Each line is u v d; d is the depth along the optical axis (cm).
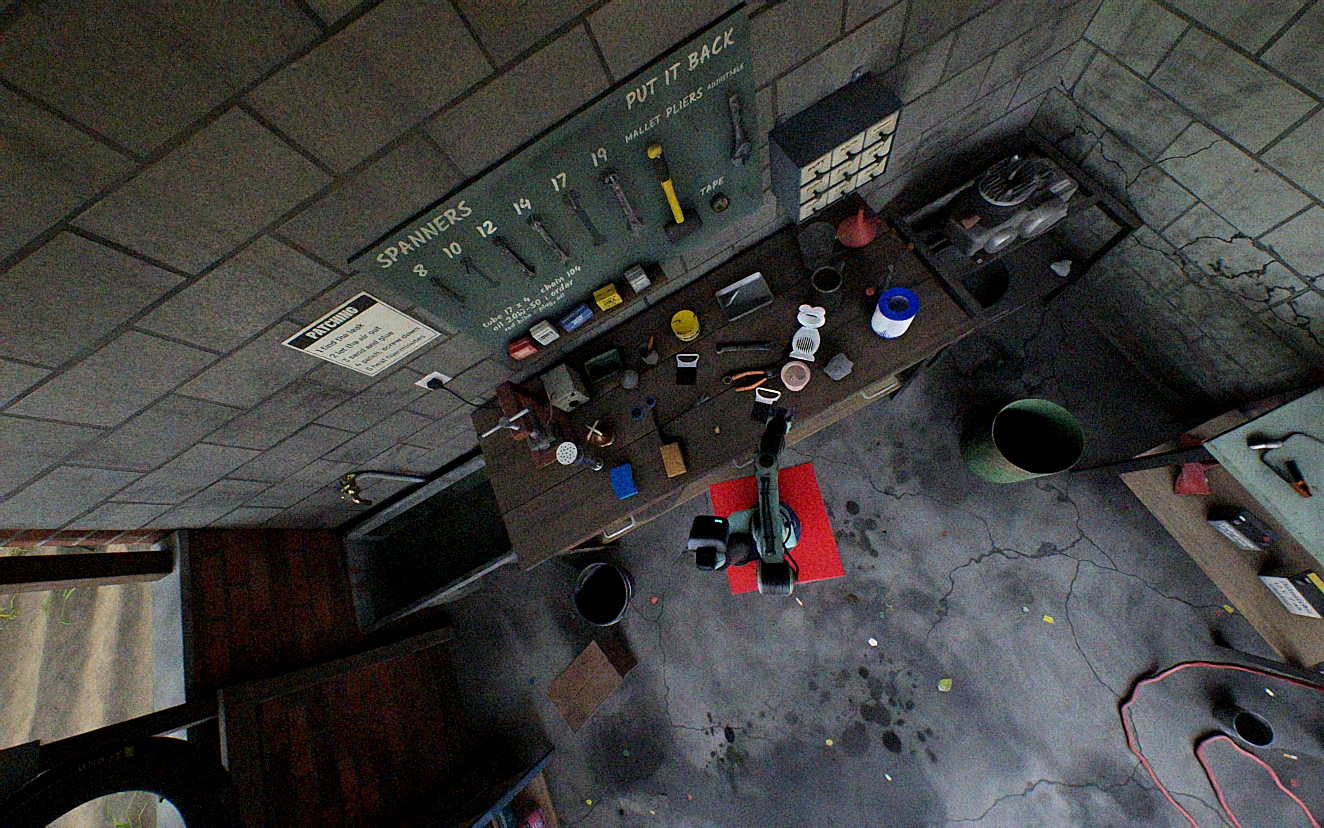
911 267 148.9
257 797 138.5
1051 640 179.1
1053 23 137.5
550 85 89.7
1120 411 193.6
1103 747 167.0
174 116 69.8
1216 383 168.5
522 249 119.6
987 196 145.3
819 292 143.6
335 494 177.3
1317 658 141.4
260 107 73.3
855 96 120.3
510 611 240.3
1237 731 159.0
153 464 130.3
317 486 179.3
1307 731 155.0
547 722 220.3
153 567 153.6
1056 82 164.6
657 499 151.7
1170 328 173.5
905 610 194.5
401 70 77.2
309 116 77.1
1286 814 151.2
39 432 105.6
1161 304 171.8
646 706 210.8
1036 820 166.5
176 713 134.1
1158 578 175.8
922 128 153.2
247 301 100.6
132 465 127.1
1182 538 157.5
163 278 88.9
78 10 57.5
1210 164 136.4
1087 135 164.3
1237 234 139.4
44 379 95.8
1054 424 179.0
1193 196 144.8
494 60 82.0
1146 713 166.5
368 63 74.5
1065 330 207.4
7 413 98.6
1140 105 144.8
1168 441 165.9
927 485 205.1
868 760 184.0
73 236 76.9
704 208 136.9
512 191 103.8
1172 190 149.1
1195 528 157.4
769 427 104.9
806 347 148.5
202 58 65.8
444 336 137.7
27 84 60.8
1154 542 179.0
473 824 161.1
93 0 57.3
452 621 247.3
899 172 170.0
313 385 131.4
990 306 184.8
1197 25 123.5
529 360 151.7
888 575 199.6
